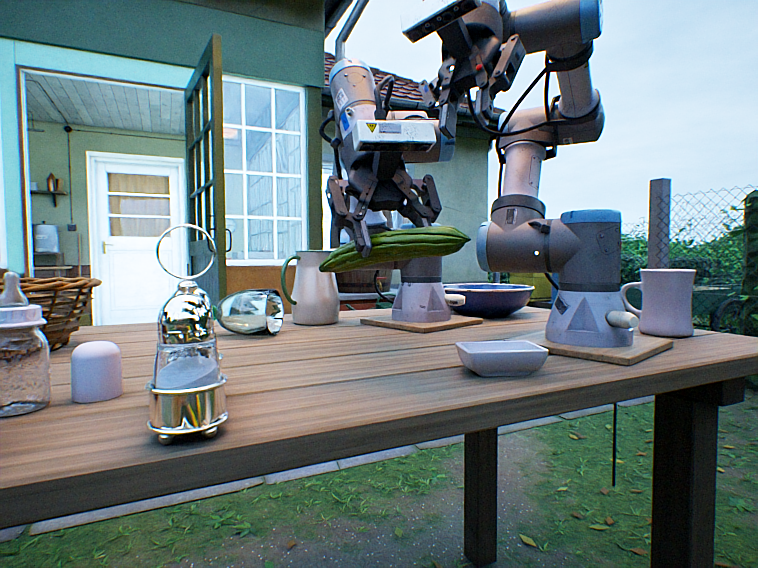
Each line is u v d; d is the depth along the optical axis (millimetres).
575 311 695
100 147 5435
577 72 693
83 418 418
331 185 537
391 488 1755
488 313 1072
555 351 677
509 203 770
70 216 5338
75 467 320
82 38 2863
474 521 1304
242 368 603
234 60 3255
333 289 998
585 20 609
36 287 646
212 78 2350
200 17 3148
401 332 886
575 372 574
